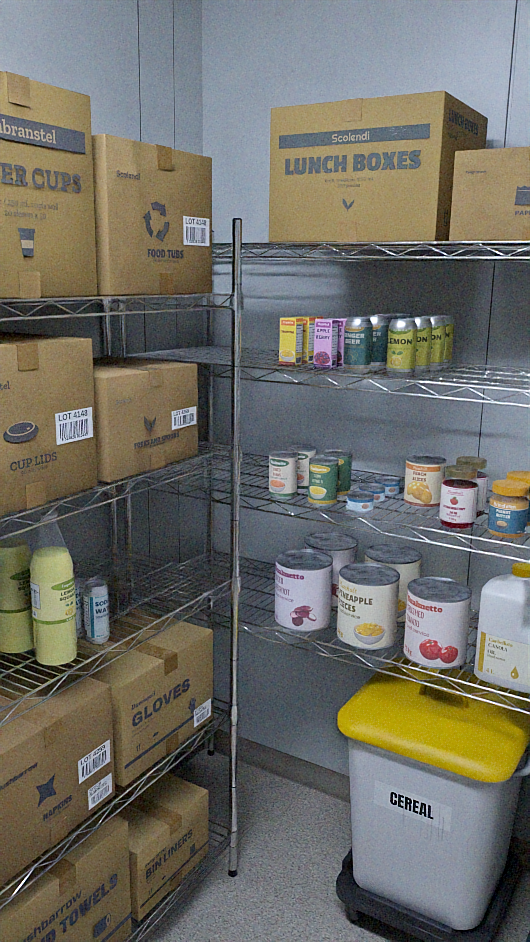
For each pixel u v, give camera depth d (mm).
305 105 1797
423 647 1934
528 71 1940
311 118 1796
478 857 1921
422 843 1975
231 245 2092
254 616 2728
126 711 1819
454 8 1998
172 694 1967
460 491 1805
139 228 1620
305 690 2679
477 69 1999
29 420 1441
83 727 1692
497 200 1626
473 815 1881
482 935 1993
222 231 2482
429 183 1693
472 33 1988
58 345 1477
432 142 1673
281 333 2030
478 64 1996
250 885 2311
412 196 1717
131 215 1594
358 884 2134
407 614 1972
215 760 2899
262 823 2571
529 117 1959
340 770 2671
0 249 1333
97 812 1902
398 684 2156
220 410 2626
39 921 1664
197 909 2221
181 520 2643
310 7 2190
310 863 2400
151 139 2252
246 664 2790
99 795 1767
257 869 2373
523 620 1799
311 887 2307
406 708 2034
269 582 2665
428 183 1694
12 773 1532
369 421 2353
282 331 2028
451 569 2313
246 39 2309
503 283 2072
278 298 2427
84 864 1761
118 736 1826
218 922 2177
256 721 2820
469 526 1834
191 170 1738
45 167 1393
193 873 2153
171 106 2305
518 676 1820
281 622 2149
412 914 2016
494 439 2169
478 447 2196
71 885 1729
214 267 2525
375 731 1956
